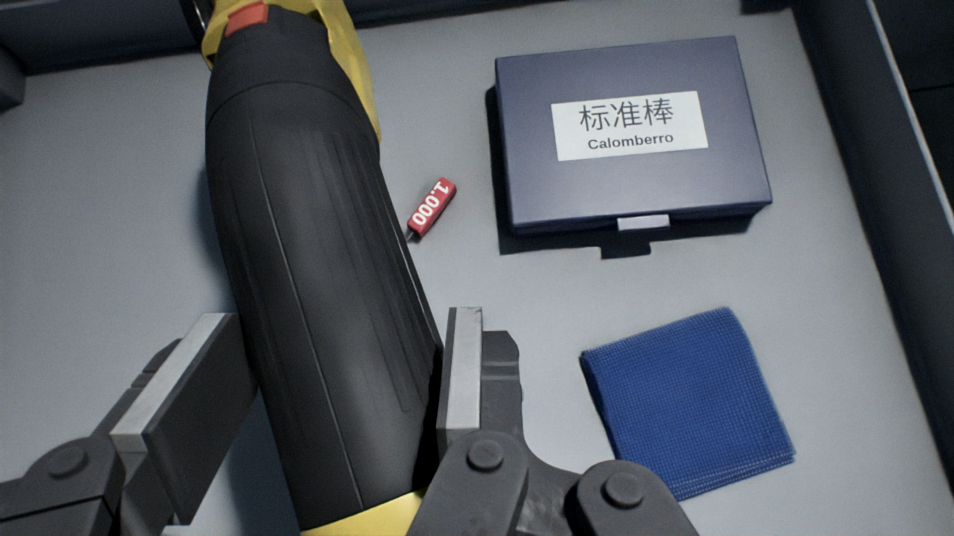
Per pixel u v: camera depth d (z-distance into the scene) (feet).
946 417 0.843
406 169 0.991
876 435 0.848
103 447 0.290
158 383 0.337
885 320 0.891
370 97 0.662
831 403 0.862
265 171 0.395
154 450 0.308
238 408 0.403
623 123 0.918
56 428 0.900
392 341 0.378
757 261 0.923
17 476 0.883
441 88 1.029
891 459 0.839
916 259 0.859
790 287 0.910
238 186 0.398
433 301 0.928
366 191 0.421
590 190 0.891
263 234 0.384
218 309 0.939
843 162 0.961
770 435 0.844
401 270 0.414
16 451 0.893
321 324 0.368
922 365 0.869
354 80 0.634
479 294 0.928
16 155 1.029
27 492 0.268
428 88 1.030
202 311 0.940
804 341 0.888
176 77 1.058
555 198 0.890
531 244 0.946
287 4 0.532
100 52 1.073
